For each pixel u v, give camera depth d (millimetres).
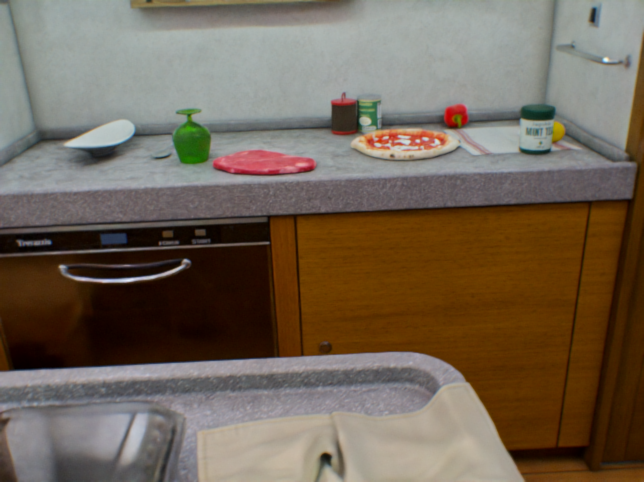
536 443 1903
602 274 1692
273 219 1595
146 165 1776
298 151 1858
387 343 1748
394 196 1569
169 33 2003
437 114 2120
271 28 2009
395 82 2089
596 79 1761
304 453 685
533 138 1723
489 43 2053
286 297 1681
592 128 1798
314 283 1669
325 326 1720
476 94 2114
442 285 1686
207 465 683
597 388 1835
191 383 792
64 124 2099
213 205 1559
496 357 1780
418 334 1741
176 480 666
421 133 1943
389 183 1555
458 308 1715
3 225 1558
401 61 2064
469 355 1774
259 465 675
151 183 1546
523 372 1803
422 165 1685
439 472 649
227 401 786
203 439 722
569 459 1971
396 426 731
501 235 1637
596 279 1697
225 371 793
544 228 1634
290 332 1723
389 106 2118
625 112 1613
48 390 788
